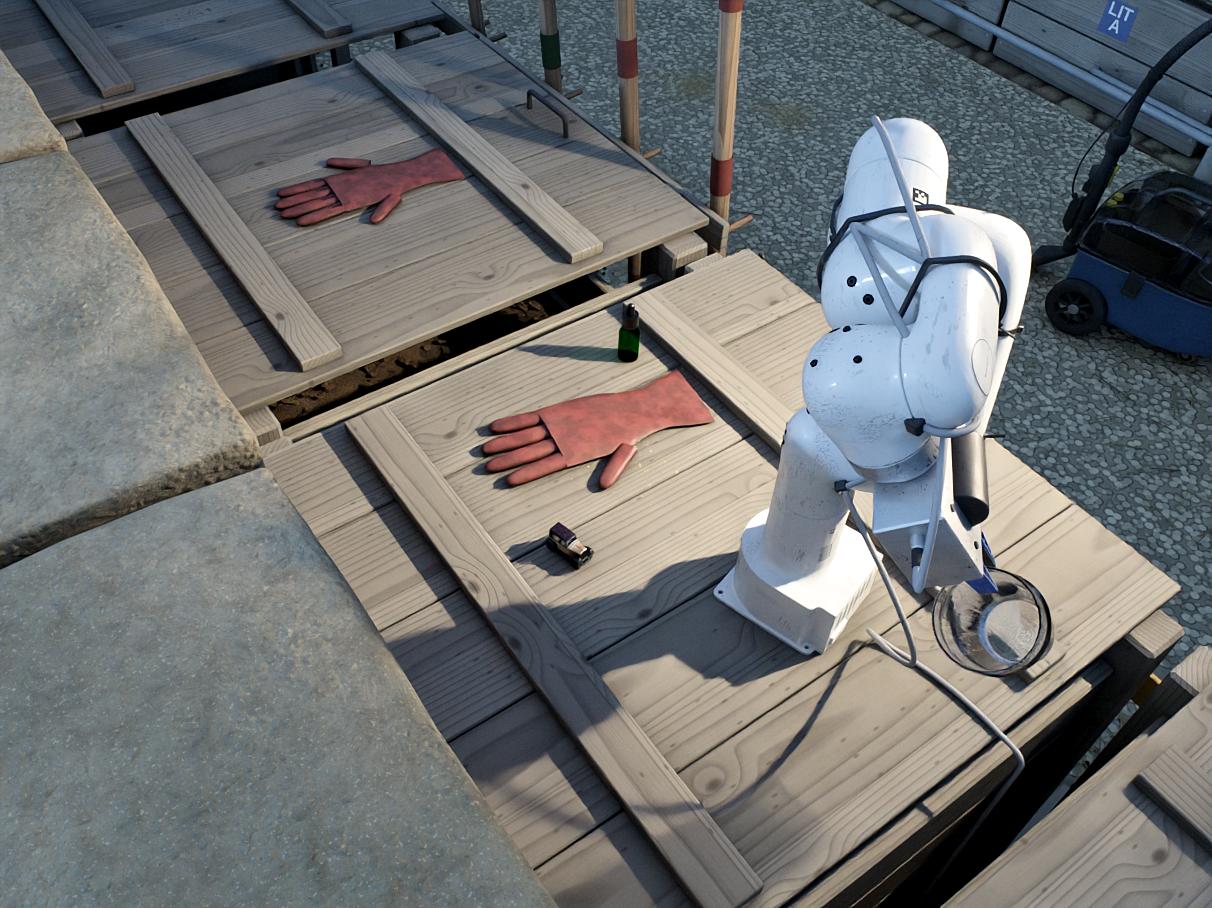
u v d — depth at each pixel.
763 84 3.840
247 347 1.422
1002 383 2.775
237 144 1.770
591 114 3.656
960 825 1.271
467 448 1.307
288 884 0.503
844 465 0.959
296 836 0.519
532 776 1.014
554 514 1.239
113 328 0.774
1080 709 1.245
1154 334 2.758
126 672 0.575
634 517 1.239
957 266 0.685
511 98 1.902
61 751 0.545
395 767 0.548
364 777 0.543
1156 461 2.597
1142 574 1.204
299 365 1.390
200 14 2.098
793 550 1.064
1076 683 1.185
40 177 0.904
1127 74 3.639
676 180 3.388
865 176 0.787
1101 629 1.151
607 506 1.250
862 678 1.100
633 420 1.331
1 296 0.796
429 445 1.308
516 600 1.132
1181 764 1.023
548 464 1.274
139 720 0.557
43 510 0.655
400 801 0.535
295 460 1.284
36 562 0.622
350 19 2.100
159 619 0.598
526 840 0.971
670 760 1.030
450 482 1.268
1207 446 2.638
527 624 1.112
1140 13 3.510
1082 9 3.675
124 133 1.784
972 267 0.688
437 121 1.805
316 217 1.613
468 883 0.507
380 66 1.933
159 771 0.539
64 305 0.789
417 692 1.072
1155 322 2.737
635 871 0.954
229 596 0.610
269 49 2.004
